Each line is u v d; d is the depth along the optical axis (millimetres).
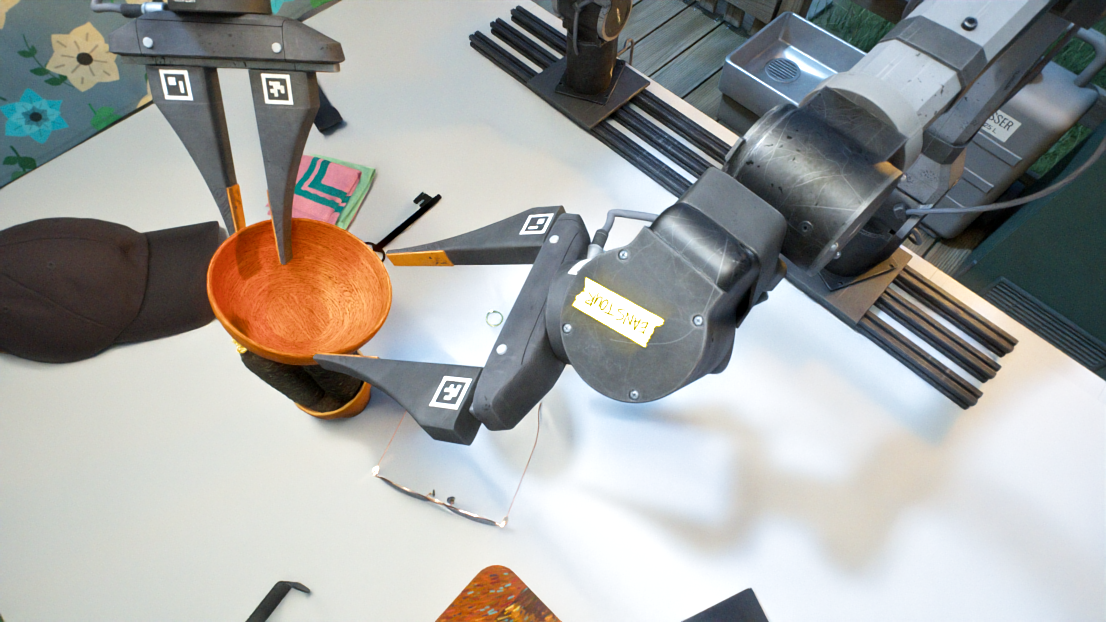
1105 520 571
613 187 770
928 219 1616
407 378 313
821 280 672
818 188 226
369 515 577
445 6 948
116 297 621
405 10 944
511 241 362
